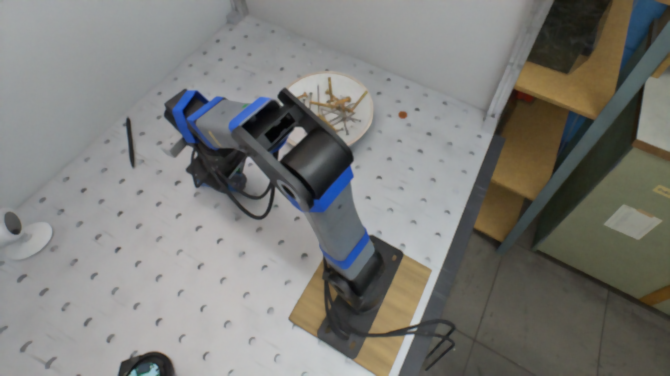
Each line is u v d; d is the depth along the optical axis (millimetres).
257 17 1230
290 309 749
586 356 1479
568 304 1583
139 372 657
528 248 1712
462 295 1594
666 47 775
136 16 931
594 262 1504
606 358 1479
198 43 1138
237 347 710
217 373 686
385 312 733
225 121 562
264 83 1073
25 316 739
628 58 1448
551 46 1006
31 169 845
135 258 796
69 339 716
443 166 935
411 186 902
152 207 860
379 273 696
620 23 1177
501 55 889
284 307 751
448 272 798
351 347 699
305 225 844
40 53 773
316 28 1131
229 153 710
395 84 1082
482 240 1727
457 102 1050
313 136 489
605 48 1113
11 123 777
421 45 982
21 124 793
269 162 454
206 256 802
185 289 764
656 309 1583
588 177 1329
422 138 980
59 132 868
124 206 859
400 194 890
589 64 1074
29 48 753
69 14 794
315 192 462
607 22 1178
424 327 739
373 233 837
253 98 1041
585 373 1449
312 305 737
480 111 1035
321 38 1152
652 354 1496
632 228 1271
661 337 1529
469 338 1505
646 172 1090
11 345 717
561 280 1637
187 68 1098
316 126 499
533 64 1069
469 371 1442
